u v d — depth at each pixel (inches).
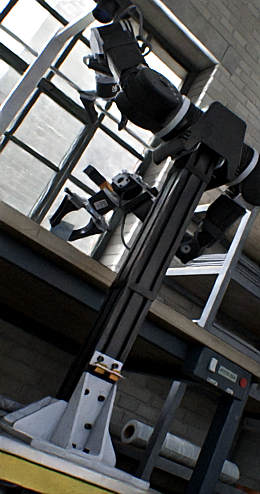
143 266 38.37
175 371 67.20
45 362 82.68
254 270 91.05
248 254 109.98
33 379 81.26
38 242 43.28
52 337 79.02
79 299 47.68
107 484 28.14
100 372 34.20
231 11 115.23
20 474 26.08
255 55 118.96
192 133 40.84
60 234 50.27
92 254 96.99
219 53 111.88
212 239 46.60
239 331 108.23
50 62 84.91
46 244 43.69
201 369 52.94
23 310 73.42
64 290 46.83
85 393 33.80
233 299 95.50
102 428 32.96
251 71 117.95
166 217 40.05
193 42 109.16
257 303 92.87
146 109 40.41
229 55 113.58
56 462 26.98
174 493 95.83
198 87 112.02
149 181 101.84
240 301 95.11
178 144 40.55
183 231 40.19
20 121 90.06
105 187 49.92
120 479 30.17
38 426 32.47
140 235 40.52
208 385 54.93
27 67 91.50
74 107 96.56
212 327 83.36
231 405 57.73
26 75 82.17
